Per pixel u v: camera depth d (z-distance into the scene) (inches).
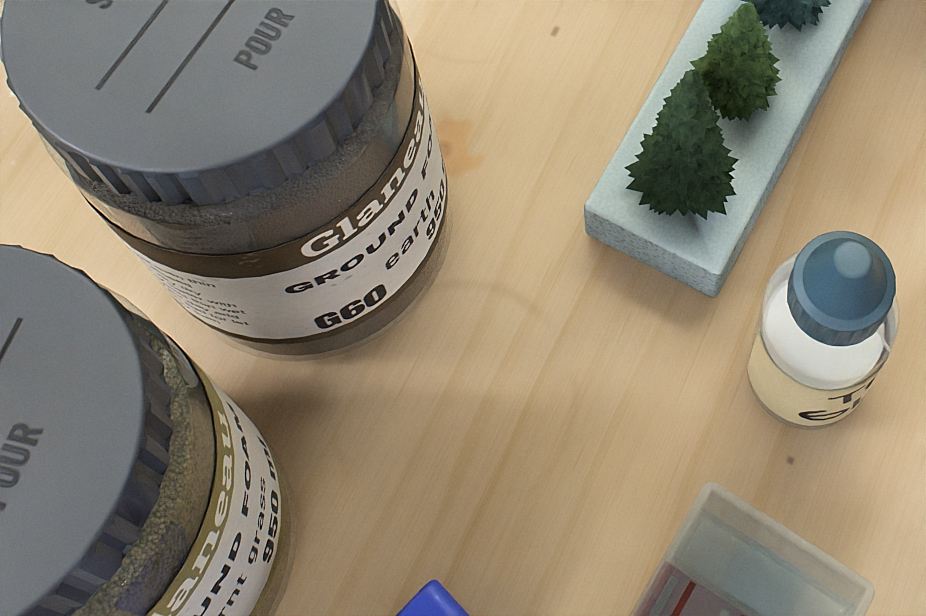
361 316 17.81
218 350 18.80
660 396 18.82
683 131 16.85
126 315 12.80
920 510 18.40
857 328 15.55
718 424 18.71
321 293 16.60
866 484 18.49
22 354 12.55
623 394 18.81
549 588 17.78
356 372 18.76
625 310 19.28
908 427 18.83
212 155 13.38
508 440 18.49
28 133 19.93
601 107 20.52
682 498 18.30
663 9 21.24
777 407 18.10
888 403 18.94
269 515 16.22
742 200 18.95
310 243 15.31
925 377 19.11
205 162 13.35
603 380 18.87
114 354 12.58
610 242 19.43
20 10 13.91
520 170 20.05
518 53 20.81
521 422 18.59
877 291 15.49
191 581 14.11
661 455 18.51
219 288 15.94
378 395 18.65
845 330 15.54
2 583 11.80
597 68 20.77
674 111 16.59
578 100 20.54
